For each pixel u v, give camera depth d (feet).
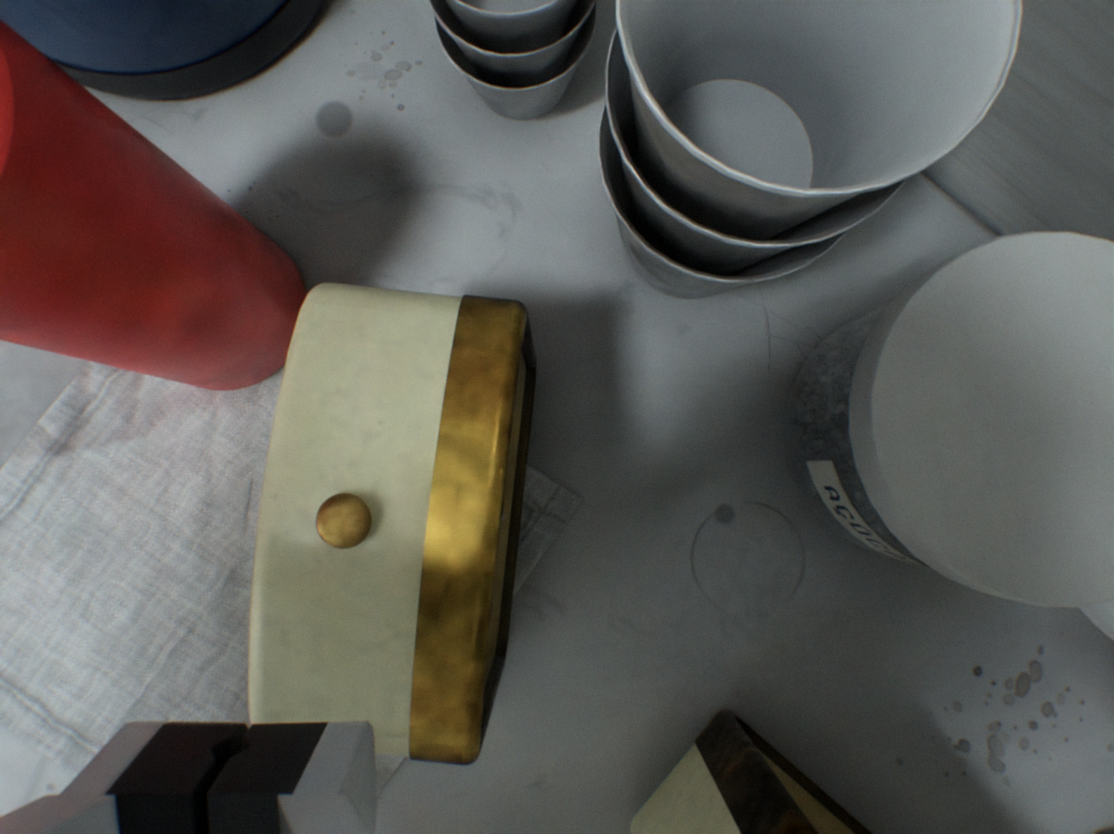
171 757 0.326
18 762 0.911
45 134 0.456
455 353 0.582
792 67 0.701
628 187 0.705
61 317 0.552
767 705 0.922
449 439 0.562
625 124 0.705
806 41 0.668
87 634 0.918
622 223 0.697
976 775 0.919
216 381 0.859
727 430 0.943
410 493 0.556
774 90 0.738
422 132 0.964
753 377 0.947
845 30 0.632
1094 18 0.661
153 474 0.930
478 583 0.552
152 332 0.653
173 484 0.929
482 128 0.965
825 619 0.929
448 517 0.553
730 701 0.922
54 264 0.500
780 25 0.665
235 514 0.928
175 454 0.932
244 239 0.758
